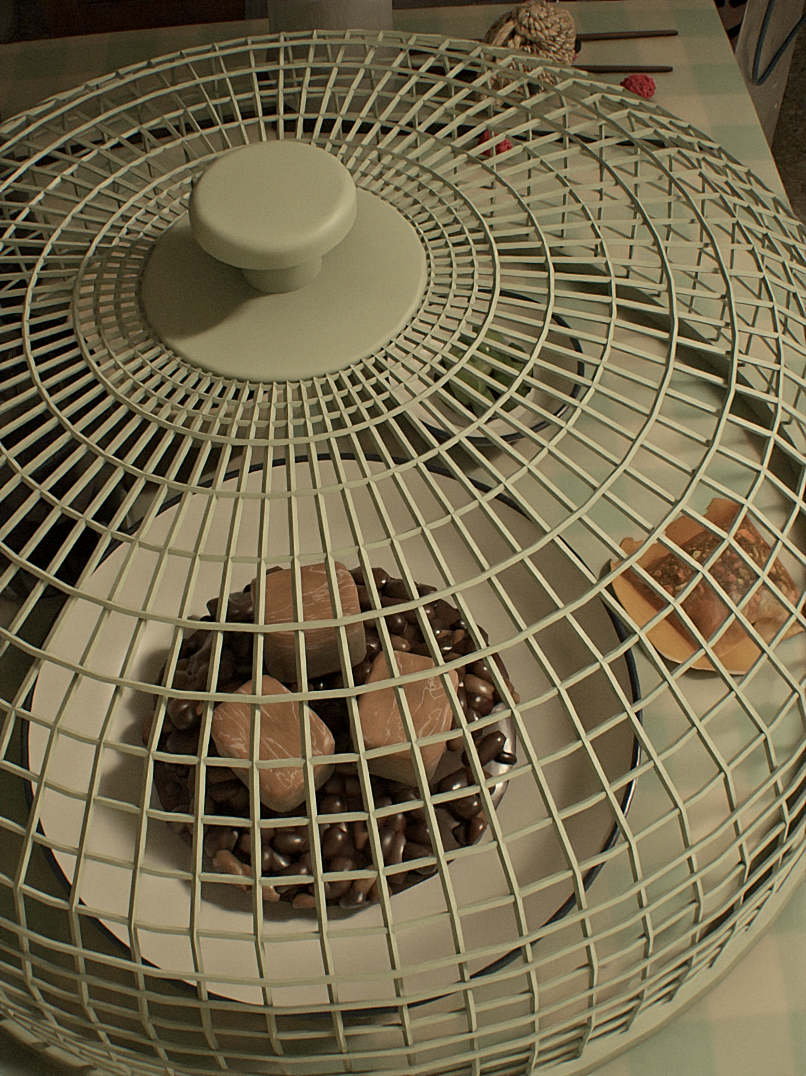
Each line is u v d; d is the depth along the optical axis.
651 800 0.425
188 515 0.460
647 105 0.424
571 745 0.281
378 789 0.405
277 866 0.393
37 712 0.415
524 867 0.395
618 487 0.499
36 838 0.283
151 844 0.411
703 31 0.669
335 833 0.395
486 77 0.399
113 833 0.408
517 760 0.425
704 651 0.293
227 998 0.357
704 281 0.560
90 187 0.367
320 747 0.380
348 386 0.314
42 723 0.282
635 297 0.547
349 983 0.368
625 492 0.497
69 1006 0.394
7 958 0.404
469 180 0.605
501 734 0.412
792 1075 0.370
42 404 0.319
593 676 0.421
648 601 0.468
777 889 0.390
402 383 0.313
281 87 0.392
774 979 0.387
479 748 0.411
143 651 0.450
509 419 0.309
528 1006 0.388
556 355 0.519
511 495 0.300
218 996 0.357
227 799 0.403
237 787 0.403
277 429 0.493
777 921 0.398
